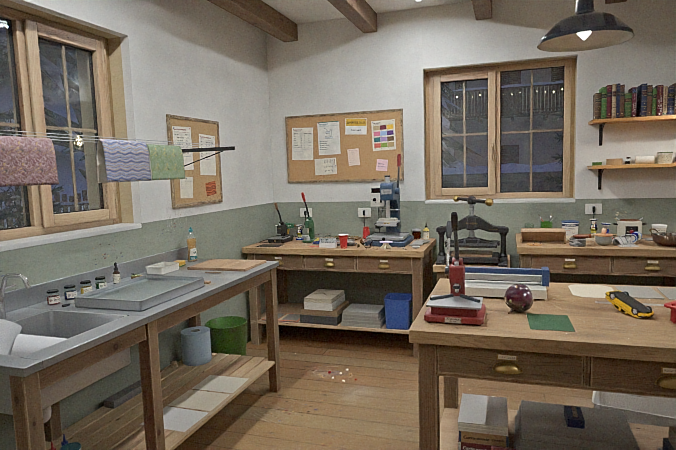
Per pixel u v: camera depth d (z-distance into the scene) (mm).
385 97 4491
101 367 2042
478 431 2236
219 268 3136
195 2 3705
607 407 2715
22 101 2560
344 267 4080
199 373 3249
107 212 3066
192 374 3236
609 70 3927
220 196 4013
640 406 3085
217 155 3969
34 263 2454
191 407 2776
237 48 4280
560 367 1764
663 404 2861
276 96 4813
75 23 2779
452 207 4413
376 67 4487
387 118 4494
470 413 2329
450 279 2040
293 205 4880
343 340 4453
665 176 3887
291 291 4986
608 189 4018
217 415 3143
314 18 4521
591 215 4077
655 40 3811
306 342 4432
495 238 4328
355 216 4697
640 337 1714
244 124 4397
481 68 4352
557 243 3654
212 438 2871
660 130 3864
